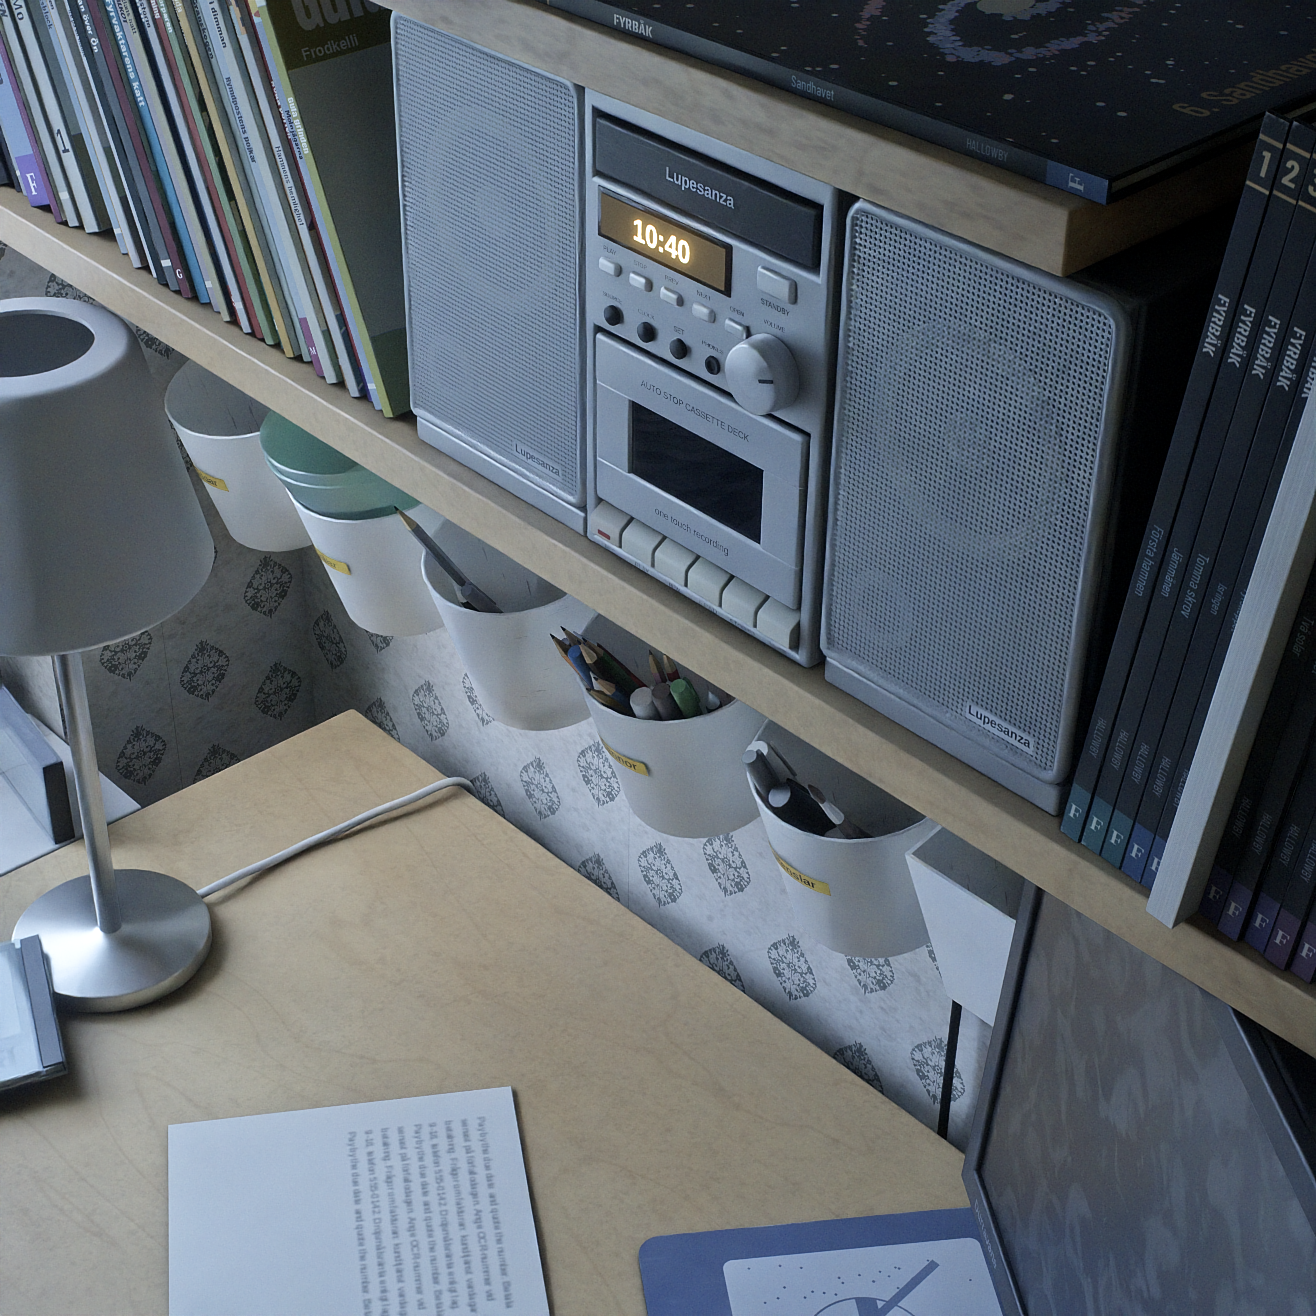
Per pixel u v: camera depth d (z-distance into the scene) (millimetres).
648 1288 1336
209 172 1216
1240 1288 877
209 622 1830
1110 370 804
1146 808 866
